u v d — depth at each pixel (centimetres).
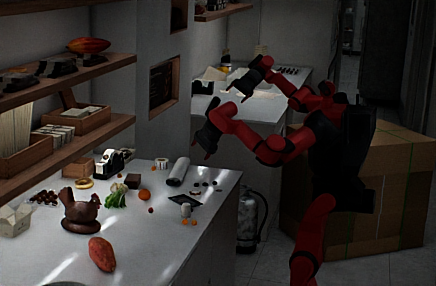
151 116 389.4
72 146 276.9
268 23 719.8
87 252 247.5
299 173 482.5
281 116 487.7
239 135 264.4
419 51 831.3
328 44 710.5
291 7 709.9
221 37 708.5
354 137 286.8
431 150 472.1
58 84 248.7
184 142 467.1
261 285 422.7
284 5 711.1
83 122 292.3
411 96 848.3
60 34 315.2
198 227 275.9
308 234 310.0
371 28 971.3
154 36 377.6
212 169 353.3
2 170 232.1
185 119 463.1
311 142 269.2
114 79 357.2
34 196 294.9
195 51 609.0
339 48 853.2
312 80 724.1
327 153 291.0
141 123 371.6
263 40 725.7
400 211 476.1
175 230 271.6
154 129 396.2
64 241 255.9
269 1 713.7
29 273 229.1
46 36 301.9
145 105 375.1
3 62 268.7
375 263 462.6
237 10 608.6
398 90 984.2
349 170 292.2
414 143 464.1
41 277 226.7
